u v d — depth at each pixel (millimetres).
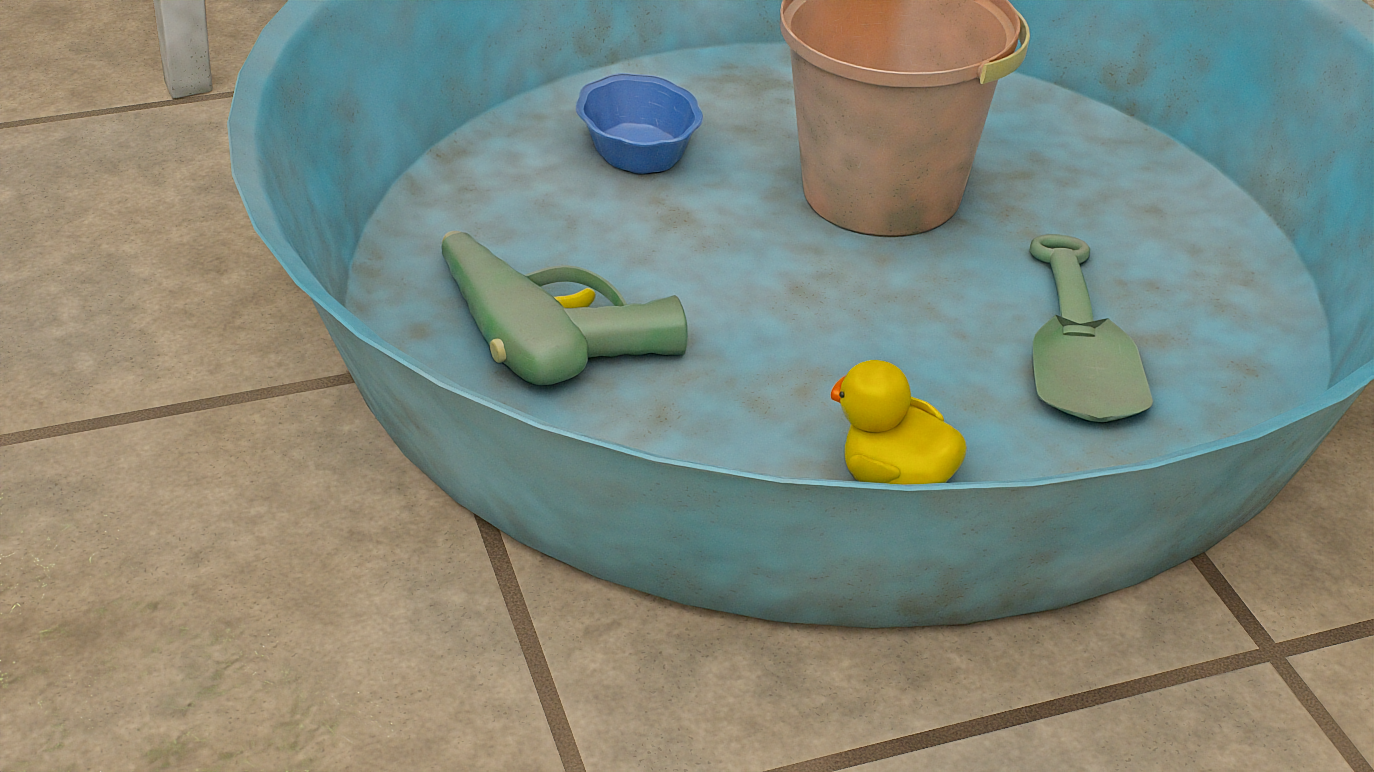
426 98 1409
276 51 1239
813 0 1354
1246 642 1046
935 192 1332
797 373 1224
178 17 1469
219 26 1598
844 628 1048
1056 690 1015
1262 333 1270
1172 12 1438
